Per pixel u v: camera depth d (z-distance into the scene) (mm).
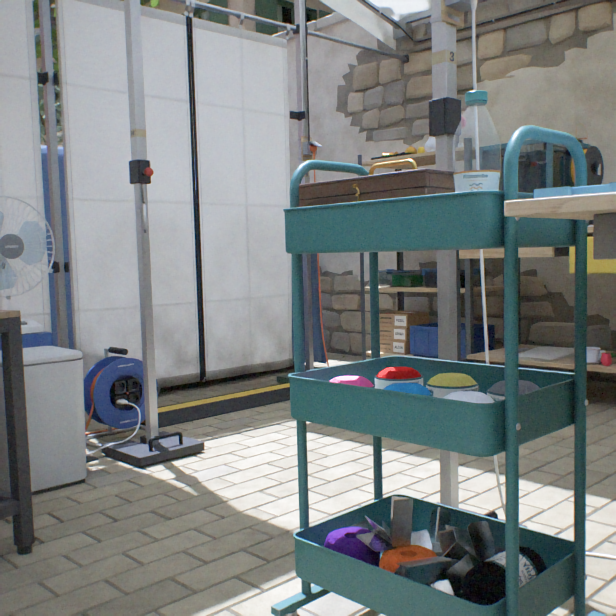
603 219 838
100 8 3031
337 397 1132
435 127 1608
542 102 3809
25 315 2878
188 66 3332
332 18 4772
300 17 3743
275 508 1971
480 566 1082
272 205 3695
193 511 1967
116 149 3109
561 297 3824
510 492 967
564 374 1169
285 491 2109
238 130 3538
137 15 2421
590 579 1499
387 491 2086
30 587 1529
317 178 5008
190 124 3354
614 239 830
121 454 2456
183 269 3361
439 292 1649
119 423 2716
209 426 2966
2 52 2773
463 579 1084
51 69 2891
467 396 1070
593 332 3710
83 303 3039
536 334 3934
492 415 953
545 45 3784
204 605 1430
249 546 1719
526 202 828
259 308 3673
